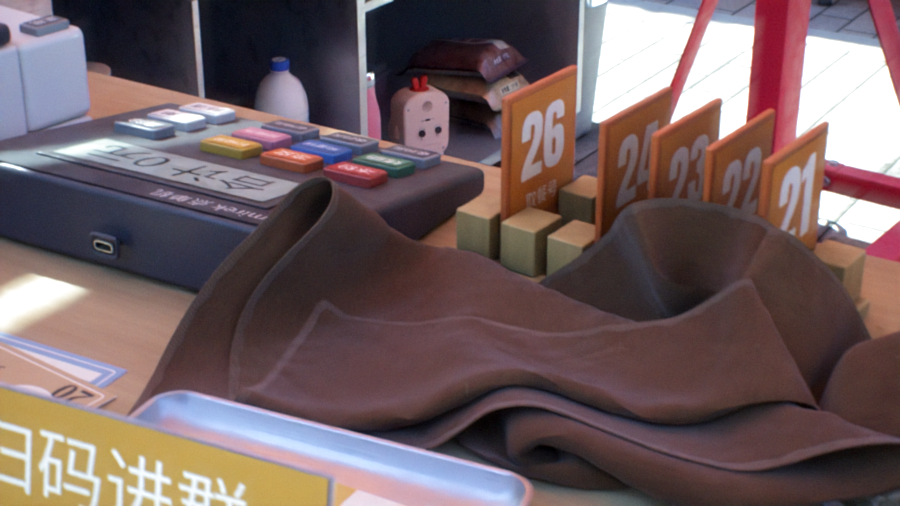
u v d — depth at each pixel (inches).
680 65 82.18
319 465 20.87
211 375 23.27
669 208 23.48
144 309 25.39
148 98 34.95
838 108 138.02
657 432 20.97
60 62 31.52
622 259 24.33
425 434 21.65
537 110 25.86
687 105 138.81
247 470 11.28
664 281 23.10
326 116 98.70
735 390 20.76
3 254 27.35
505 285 24.86
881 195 109.00
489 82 115.60
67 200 26.43
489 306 24.49
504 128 25.27
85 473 11.96
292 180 27.21
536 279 25.68
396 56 131.48
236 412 21.53
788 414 20.24
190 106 31.59
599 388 21.25
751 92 76.95
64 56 31.56
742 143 23.79
